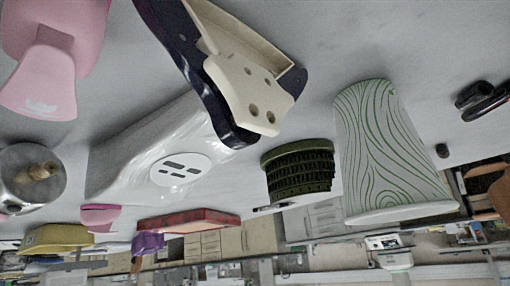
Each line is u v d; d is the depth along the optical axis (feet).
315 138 1.064
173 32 0.390
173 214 2.162
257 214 2.655
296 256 11.553
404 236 7.888
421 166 0.606
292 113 0.860
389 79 0.740
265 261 11.928
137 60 0.577
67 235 2.065
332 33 0.563
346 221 0.678
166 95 0.703
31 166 0.815
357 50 0.619
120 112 0.754
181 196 0.999
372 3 0.504
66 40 0.354
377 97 0.696
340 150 0.742
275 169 1.110
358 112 0.702
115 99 0.696
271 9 0.494
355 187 0.657
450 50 0.653
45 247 2.396
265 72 0.481
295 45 0.584
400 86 0.778
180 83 0.663
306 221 9.573
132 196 0.893
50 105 0.407
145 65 0.594
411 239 8.279
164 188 0.924
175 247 15.901
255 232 10.911
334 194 2.131
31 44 0.329
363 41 0.594
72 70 0.363
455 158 1.534
